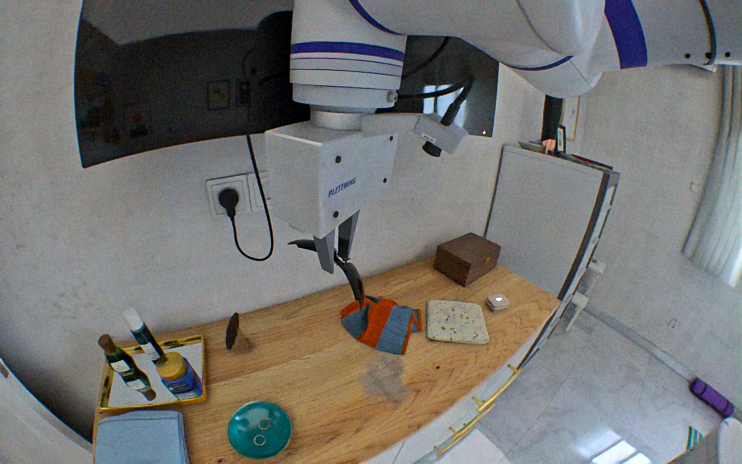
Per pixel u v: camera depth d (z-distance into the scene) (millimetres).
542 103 922
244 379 398
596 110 1256
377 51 152
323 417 351
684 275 833
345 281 715
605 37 89
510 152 830
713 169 514
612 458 532
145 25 138
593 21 55
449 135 166
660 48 61
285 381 409
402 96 236
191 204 419
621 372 1000
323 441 310
